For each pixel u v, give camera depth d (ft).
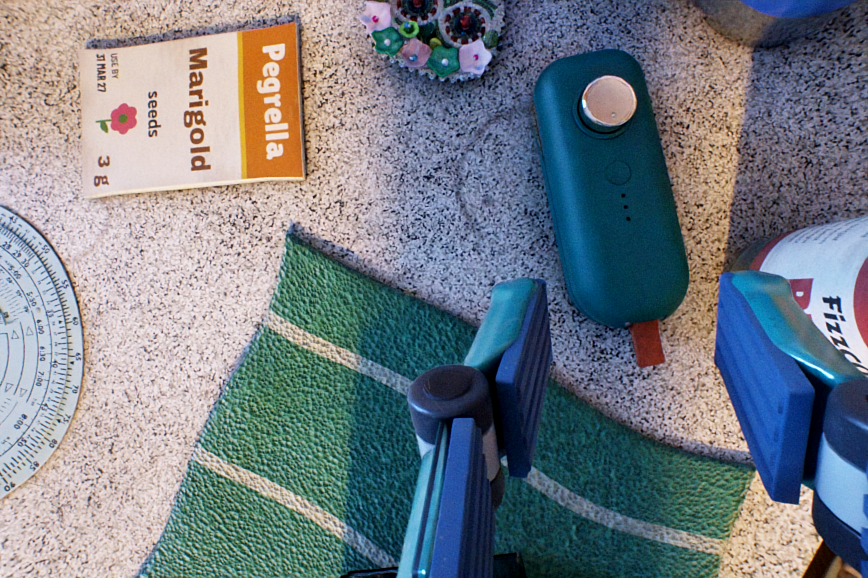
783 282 0.320
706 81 0.679
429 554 0.188
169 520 0.703
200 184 0.711
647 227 0.589
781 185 0.669
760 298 0.306
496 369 0.309
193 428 0.719
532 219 0.692
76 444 0.731
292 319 0.697
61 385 0.728
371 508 0.691
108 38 0.744
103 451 0.728
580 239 0.603
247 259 0.719
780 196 0.668
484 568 0.224
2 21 0.754
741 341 0.309
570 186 0.604
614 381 0.679
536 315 0.358
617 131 0.591
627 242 0.591
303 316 0.696
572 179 0.602
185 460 0.719
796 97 0.670
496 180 0.696
